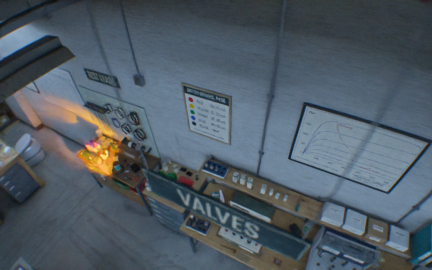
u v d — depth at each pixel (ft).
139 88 8.008
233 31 5.050
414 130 4.546
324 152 6.068
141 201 11.621
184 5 5.144
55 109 13.329
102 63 8.043
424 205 5.621
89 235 11.083
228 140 7.555
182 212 8.698
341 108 5.068
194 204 2.708
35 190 12.813
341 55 4.334
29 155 13.567
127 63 7.415
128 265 10.144
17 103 14.788
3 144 11.084
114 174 10.129
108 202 12.413
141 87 7.918
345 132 5.374
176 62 6.426
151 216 11.864
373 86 4.414
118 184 12.143
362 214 7.003
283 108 5.801
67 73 9.663
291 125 6.038
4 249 10.221
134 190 12.000
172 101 7.646
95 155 10.493
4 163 10.532
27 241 10.668
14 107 15.935
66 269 9.868
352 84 4.601
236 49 5.315
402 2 3.272
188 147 9.079
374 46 3.938
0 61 2.998
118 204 12.335
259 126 6.585
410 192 5.592
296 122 5.901
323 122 5.483
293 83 5.223
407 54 3.738
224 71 5.883
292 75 5.105
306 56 4.679
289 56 4.848
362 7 3.627
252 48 5.117
